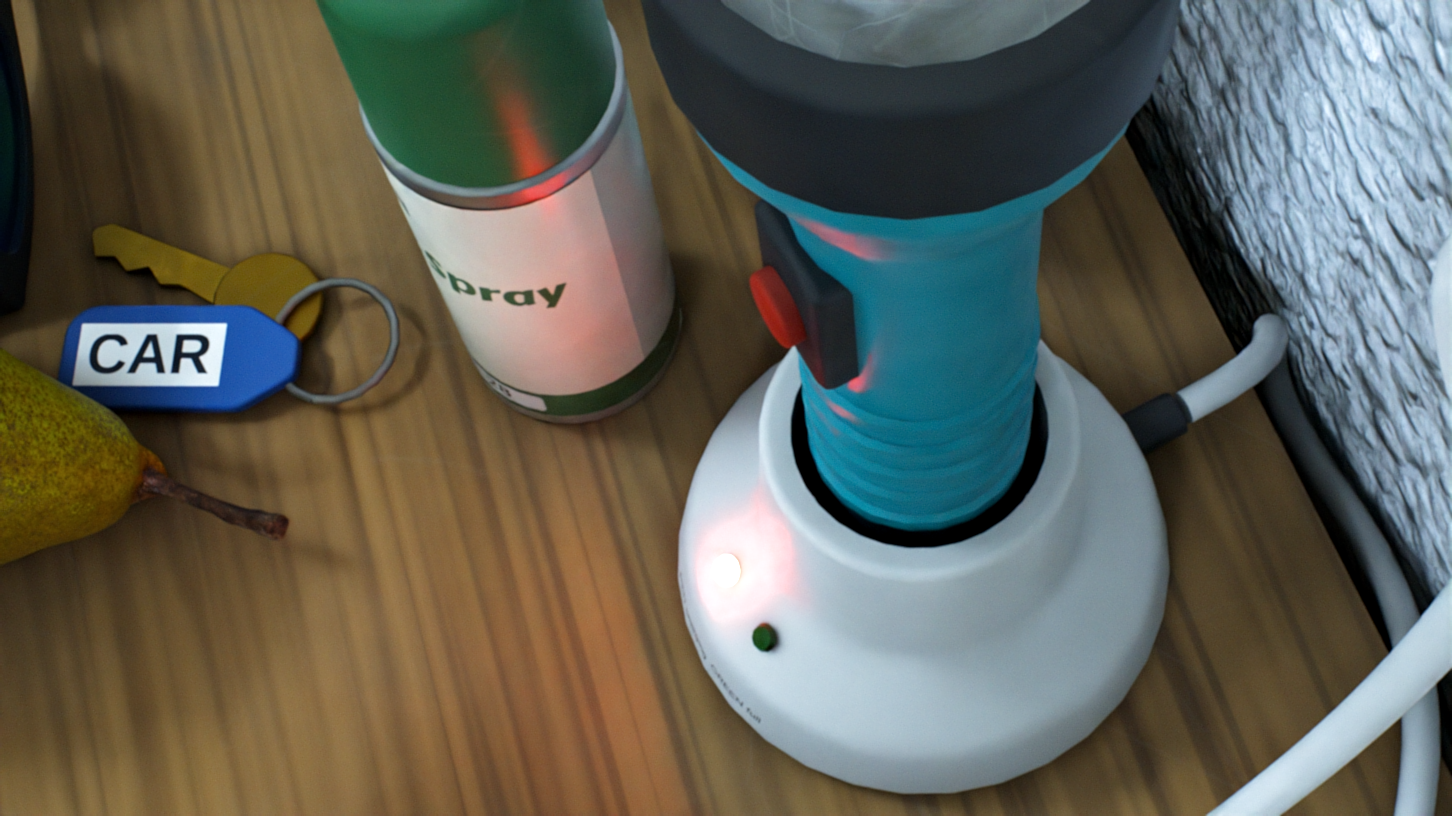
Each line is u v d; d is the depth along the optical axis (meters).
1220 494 0.407
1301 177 0.395
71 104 0.465
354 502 0.420
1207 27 0.416
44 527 0.397
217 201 0.452
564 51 0.320
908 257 0.250
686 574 0.393
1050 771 0.387
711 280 0.434
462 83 0.313
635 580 0.409
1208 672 0.393
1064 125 0.216
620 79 0.347
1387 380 0.389
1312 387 0.431
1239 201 0.434
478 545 0.414
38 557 0.421
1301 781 0.303
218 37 0.469
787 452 0.349
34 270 0.448
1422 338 0.365
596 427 0.423
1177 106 0.453
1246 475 0.408
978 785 0.382
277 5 0.471
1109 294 0.426
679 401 0.424
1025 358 0.308
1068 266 0.429
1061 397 0.349
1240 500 0.406
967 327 0.280
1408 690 0.267
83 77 0.468
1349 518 0.414
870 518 0.342
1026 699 0.370
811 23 0.234
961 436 0.313
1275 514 0.404
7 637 0.414
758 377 0.425
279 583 0.414
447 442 0.424
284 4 0.471
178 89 0.464
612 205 0.361
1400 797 0.374
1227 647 0.394
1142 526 0.383
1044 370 0.351
